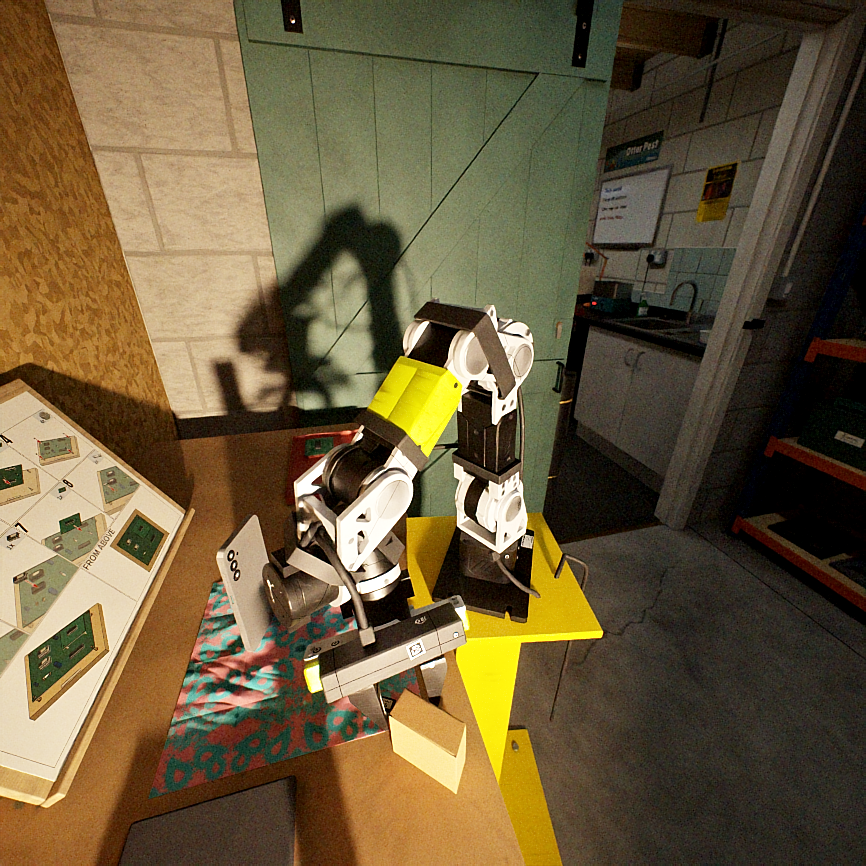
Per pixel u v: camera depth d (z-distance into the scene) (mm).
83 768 391
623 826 1026
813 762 1154
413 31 928
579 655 1454
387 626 358
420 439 346
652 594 1709
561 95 1062
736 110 2219
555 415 1536
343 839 344
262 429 1304
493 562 538
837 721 1254
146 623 541
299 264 1090
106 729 422
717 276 2422
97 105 888
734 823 1032
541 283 1292
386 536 367
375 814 360
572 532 2077
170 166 964
